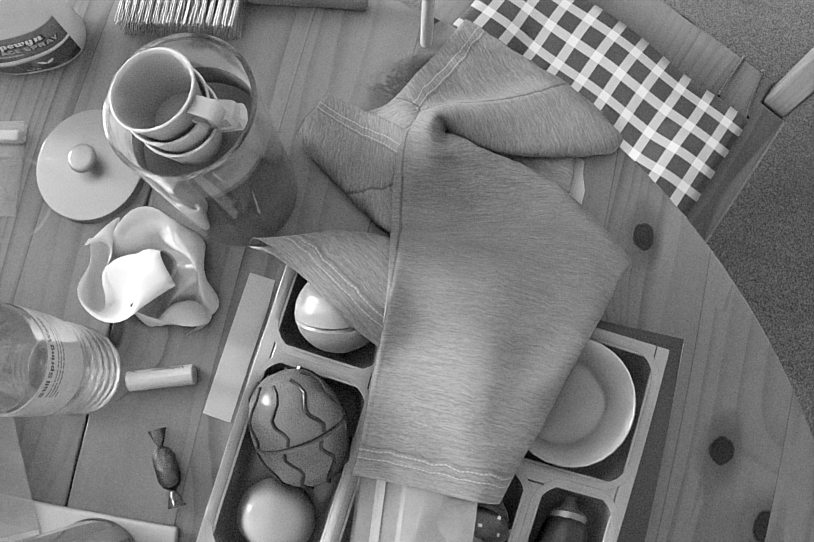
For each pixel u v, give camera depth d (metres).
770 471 0.517
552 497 0.503
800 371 1.279
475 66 0.568
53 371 0.417
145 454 0.523
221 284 0.544
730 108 0.858
